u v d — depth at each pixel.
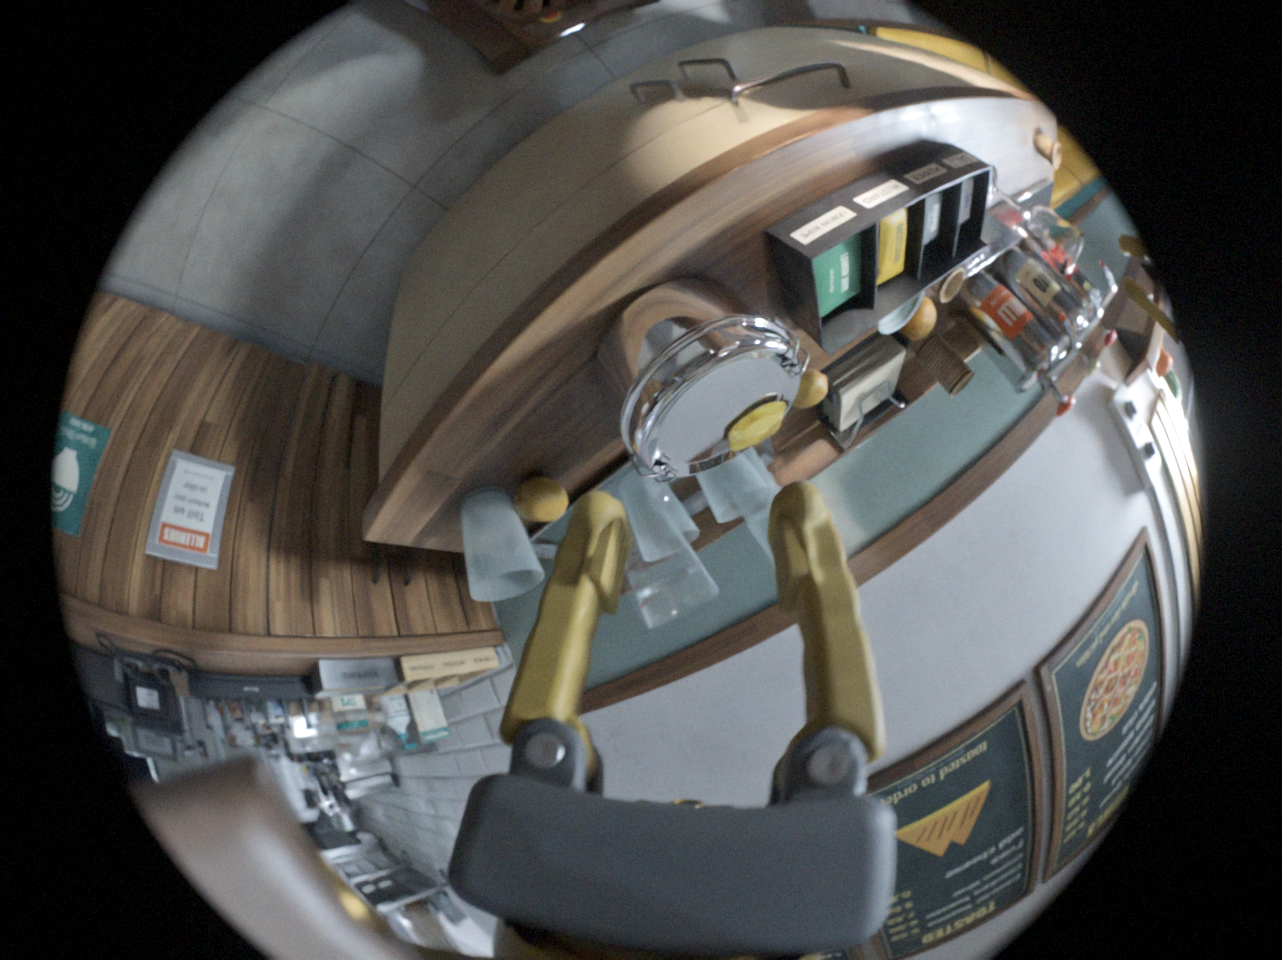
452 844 0.890
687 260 0.202
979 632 0.352
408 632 0.643
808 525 0.107
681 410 0.213
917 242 0.177
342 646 0.489
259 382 0.538
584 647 0.100
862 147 0.126
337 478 0.668
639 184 0.215
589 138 0.304
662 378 0.189
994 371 0.378
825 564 0.097
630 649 0.672
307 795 2.249
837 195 0.164
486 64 0.292
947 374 0.358
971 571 0.381
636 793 0.595
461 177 0.571
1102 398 0.202
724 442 0.274
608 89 0.377
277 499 0.498
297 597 0.458
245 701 0.331
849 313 0.253
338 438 0.715
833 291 0.223
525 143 0.468
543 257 0.255
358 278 0.660
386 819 1.240
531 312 0.206
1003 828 0.168
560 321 0.211
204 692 0.244
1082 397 0.243
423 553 0.797
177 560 0.242
